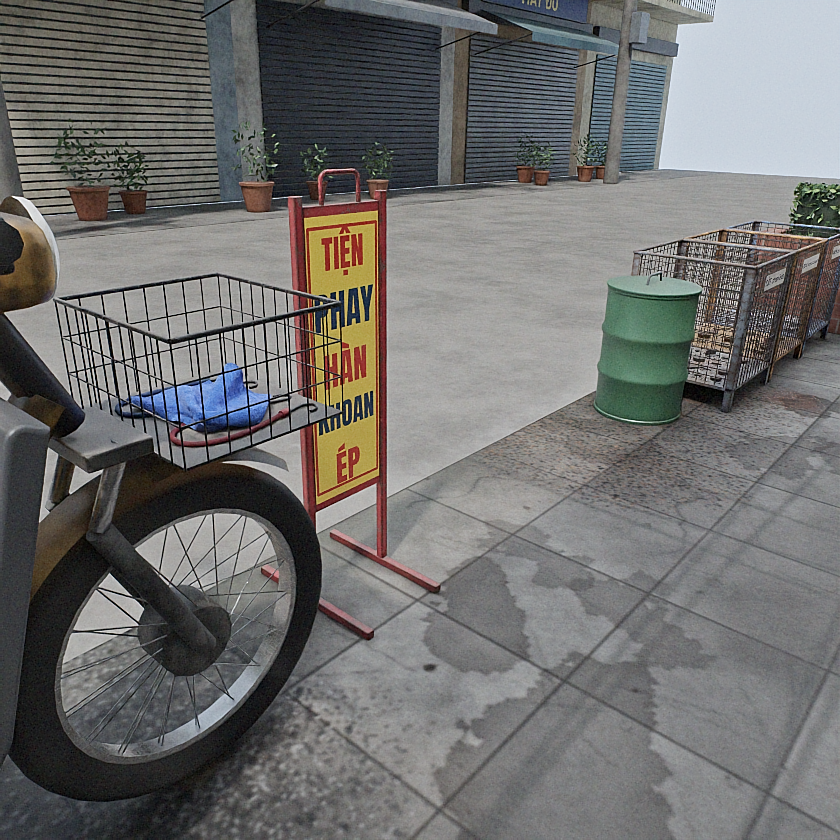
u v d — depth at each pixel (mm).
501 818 1175
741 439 2630
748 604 1717
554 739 1328
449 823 1165
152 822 1157
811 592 1766
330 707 1391
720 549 1939
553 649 1557
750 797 1221
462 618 1649
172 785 1222
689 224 8544
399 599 1710
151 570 998
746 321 2729
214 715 1259
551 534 1995
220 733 1249
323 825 1158
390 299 4633
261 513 1190
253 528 2006
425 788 1225
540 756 1292
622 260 6150
